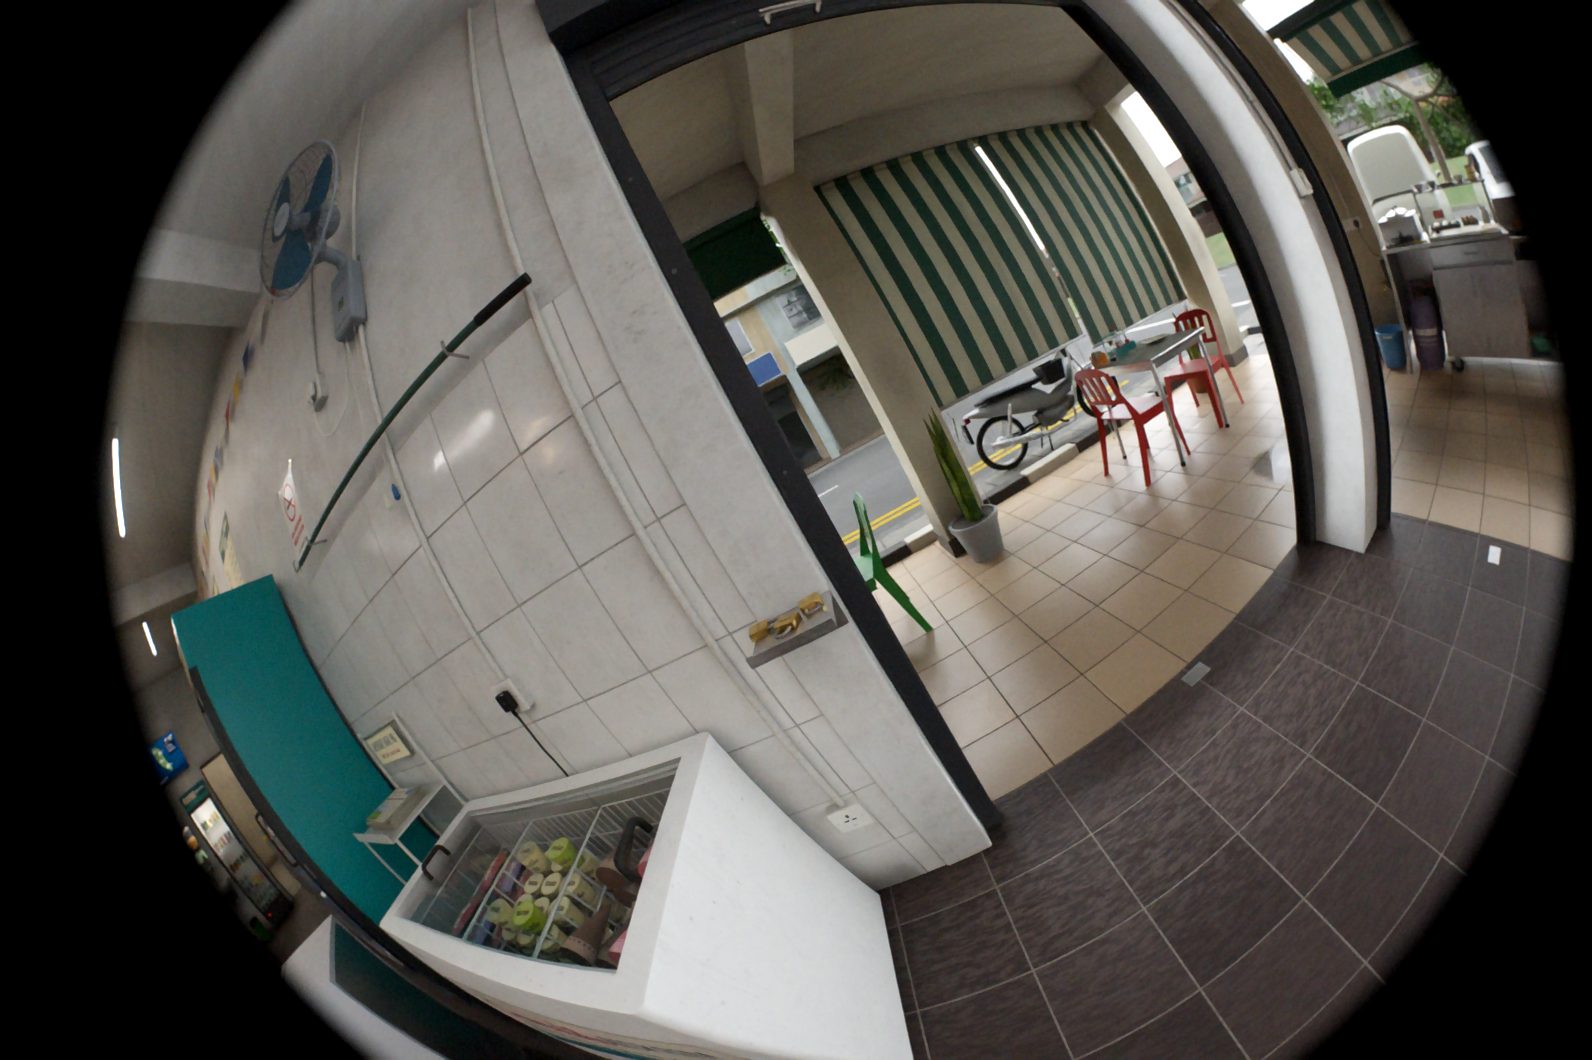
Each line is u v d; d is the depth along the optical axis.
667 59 0.617
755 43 1.155
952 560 2.950
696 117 1.859
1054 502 2.884
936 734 0.907
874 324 2.686
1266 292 0.832
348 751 0.635
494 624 0.724
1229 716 0.797
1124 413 2.437
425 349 0.624
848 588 0.834
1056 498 2.924
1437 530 0.426
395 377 0.620
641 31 0.598
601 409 0.690
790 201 2.512
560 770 0.787
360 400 0.610
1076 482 2.969
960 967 0.576
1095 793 0.897
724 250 2.752
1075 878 0.681
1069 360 3.661
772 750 0.812
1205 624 1.164
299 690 0.535
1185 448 2.263
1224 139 0.647
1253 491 1.535
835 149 2.602
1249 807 0.519
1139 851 0.642
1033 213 2.947
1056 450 3.564
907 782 0.843
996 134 2.780
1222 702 0.856
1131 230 3.023
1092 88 2.461
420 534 0.662
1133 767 0.893
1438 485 0.484
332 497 0.574
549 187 0.598
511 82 0.516
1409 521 0.586
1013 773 1.144
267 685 0.388
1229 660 0.959
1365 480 0.690
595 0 0.455
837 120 2.496
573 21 0.473
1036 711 1.346
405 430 0.643
